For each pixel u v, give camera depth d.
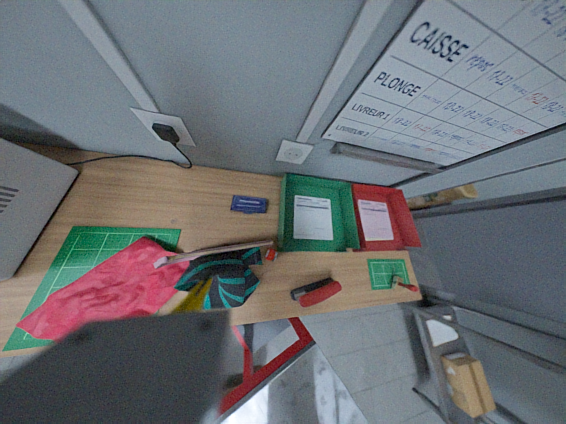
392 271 0.475
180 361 0.058
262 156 0.380
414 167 0.357
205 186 0.408
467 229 1.047
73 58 0.177
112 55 0.166
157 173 0.385
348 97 0.221
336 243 0.454
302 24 0.147
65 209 0.308
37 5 0.137
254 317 0.331
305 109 0.242
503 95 0.207
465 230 1.055
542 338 0.826
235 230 0.388
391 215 0.565
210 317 0.083
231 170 0.448
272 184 0.471
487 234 0.957
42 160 0.271
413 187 0.586
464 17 0.135
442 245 1.168
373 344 1.084
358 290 0.422
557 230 0.743
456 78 0.186
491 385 0.971
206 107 0.240
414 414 0.995
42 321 0.242
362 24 0.140
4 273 0.242
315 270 0.408
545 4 0.127
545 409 0.799
